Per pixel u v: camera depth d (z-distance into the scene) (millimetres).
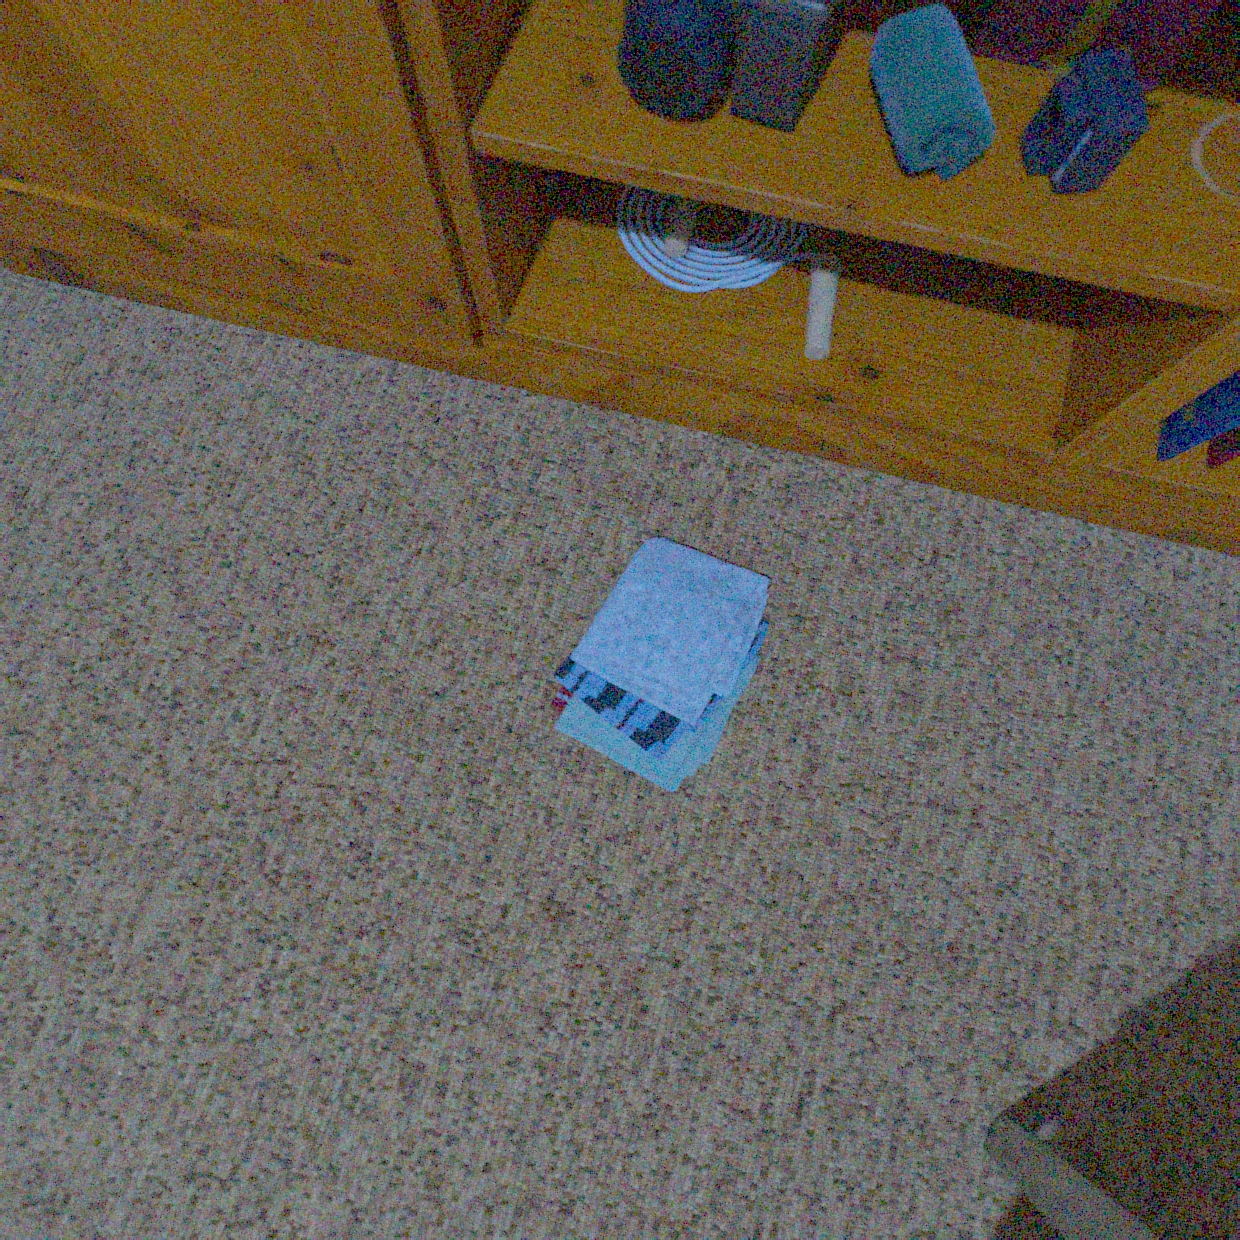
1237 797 703
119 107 534
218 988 662
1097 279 499
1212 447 683
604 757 710
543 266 731
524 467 777
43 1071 647
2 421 788
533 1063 649
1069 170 480
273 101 497
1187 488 685
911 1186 629
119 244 703
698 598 703
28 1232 620
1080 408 663
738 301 723
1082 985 665
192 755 709
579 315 719
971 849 691
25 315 817
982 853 691
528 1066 649
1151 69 504
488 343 736
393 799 700
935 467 739
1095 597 747
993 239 492
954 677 728
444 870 686
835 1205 626
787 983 665
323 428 787
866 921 677
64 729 714
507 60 524
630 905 679
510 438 785
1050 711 721
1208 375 544
